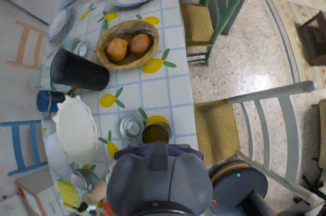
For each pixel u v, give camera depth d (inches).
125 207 2.69
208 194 3.63
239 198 31.12
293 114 10.19
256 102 16.58
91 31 18.09
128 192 3.11
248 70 44.68
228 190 31.84
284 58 43.55
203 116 27.27
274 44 44.62
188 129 15.48
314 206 33.98
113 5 18.24
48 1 37.50
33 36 35.71
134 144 6.67
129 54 16.67
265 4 46.25
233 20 36.17
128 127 15.67
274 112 42.48
